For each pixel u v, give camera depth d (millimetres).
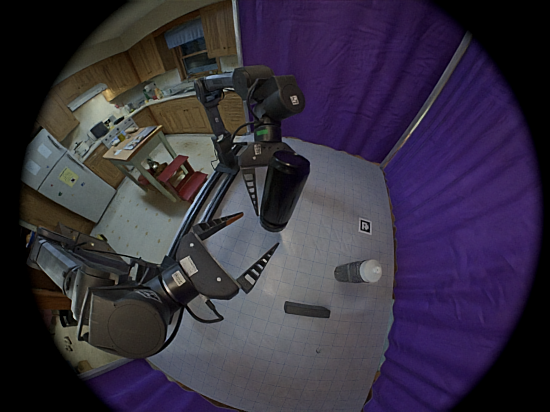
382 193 674
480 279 119
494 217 112
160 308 81
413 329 257
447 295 196
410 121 465
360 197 648
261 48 379
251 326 374
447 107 239
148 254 1164
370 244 531
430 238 336
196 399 174
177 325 100
